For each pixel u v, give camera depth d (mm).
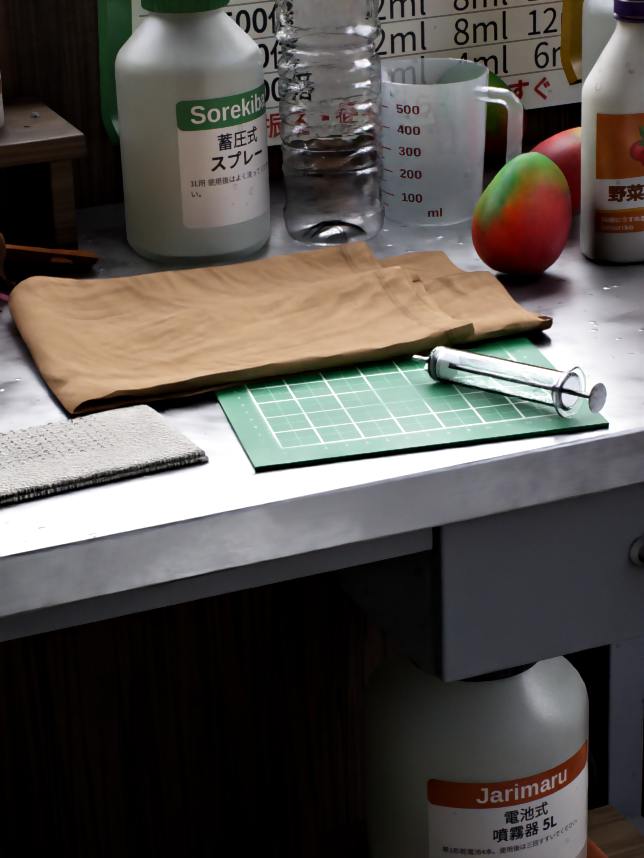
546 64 1938
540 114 1959
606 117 1583
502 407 1362
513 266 1584
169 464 1297
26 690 1955
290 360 1416
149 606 1298
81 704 1982
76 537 1214
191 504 1249
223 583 1313
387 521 1283
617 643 2103
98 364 1438
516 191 1572
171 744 2034
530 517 1376
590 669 2149
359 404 1375
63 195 1659
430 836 1813
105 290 1563
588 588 1413
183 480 1282
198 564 1243
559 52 1939
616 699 2126
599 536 1402
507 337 1479
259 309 1507
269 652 2041
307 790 2112
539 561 1390
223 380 1403
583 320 1514
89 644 1964
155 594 1297
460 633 1385
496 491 1305
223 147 1628
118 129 1729
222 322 1488
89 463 1294
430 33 1884
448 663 1390
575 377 1341
